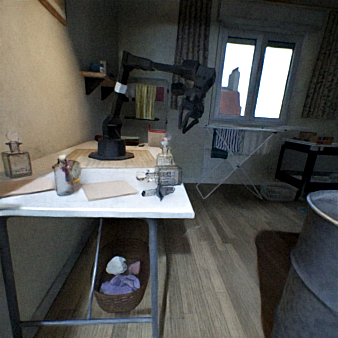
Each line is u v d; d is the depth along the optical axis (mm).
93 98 1579
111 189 526
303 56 2681
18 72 717
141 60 709
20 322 620
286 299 706
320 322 551
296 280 650
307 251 605
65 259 1167
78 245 1335
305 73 2748
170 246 1512
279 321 742
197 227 1804
